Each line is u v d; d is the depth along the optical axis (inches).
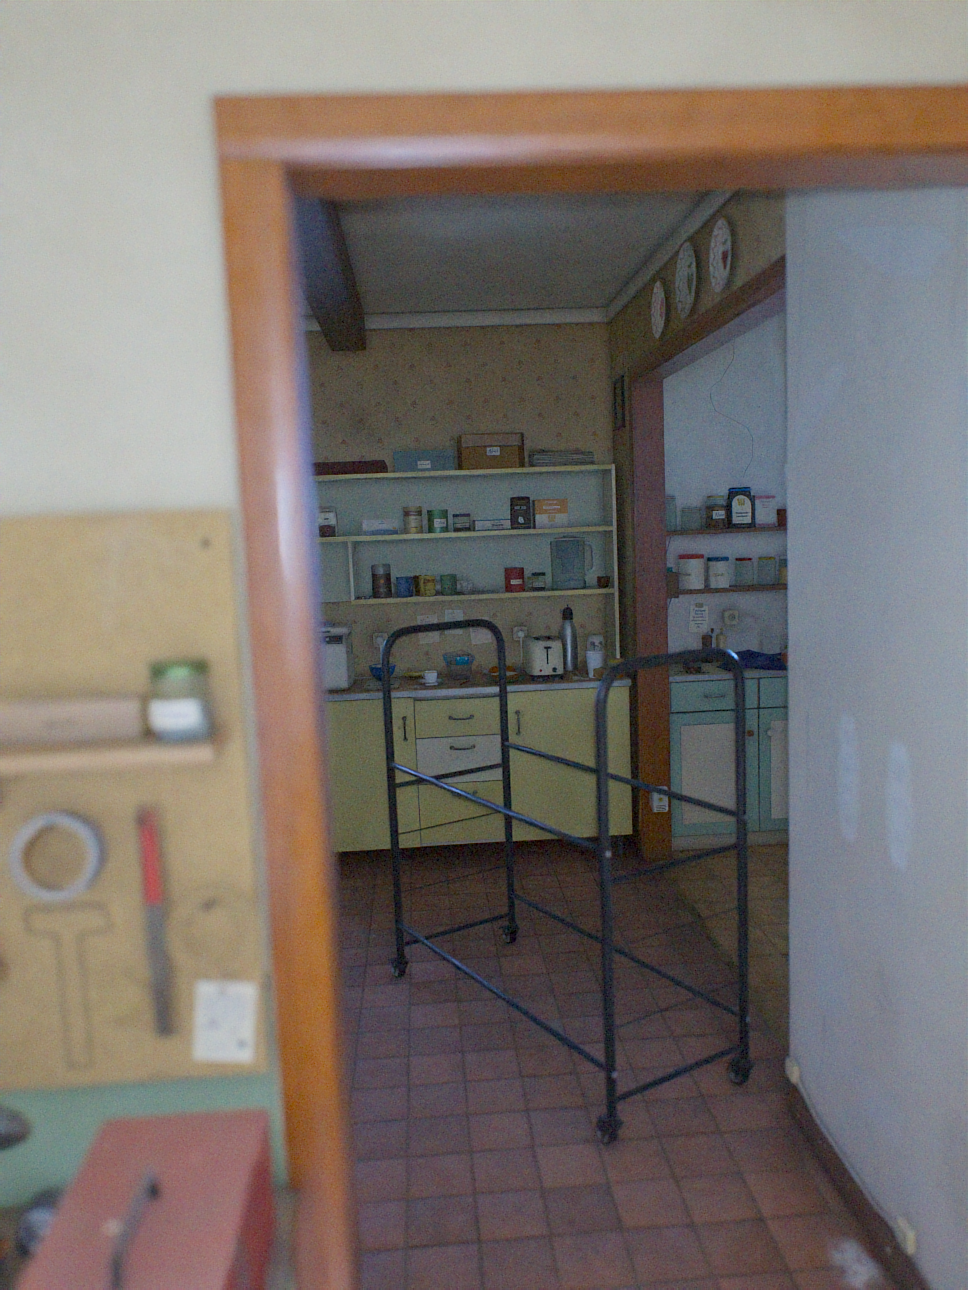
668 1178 97.92
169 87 44.59
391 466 195.02
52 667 46.59
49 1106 49.66
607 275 167.79
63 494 46.33
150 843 47.05
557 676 186.93
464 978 142.00
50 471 46.17
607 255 154.69
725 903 165.00
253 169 44.66
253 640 47.08
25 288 45.17
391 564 196.74
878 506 81.01
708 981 138.10
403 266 156.29
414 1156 102.91
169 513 46.12
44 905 47.86
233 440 46.54
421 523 190.73
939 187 69.53
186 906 47.78
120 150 44.76
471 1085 115.19
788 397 99.17
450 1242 90.35
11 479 46.10
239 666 47.14
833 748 92.32
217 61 44.59
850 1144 92.80
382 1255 89.10
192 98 44.70
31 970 48.19
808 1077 102.66
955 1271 74.56
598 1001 133.72
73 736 45.46
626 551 189.13
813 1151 100.74
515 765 185.29
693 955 146.32
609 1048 101.00
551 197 125.23
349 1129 54.01
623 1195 95.62
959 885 71.34
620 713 185.44
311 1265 50.95
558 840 200.29
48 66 44.17
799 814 101.63
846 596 87.91
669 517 199.75
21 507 46.27
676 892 170.32
